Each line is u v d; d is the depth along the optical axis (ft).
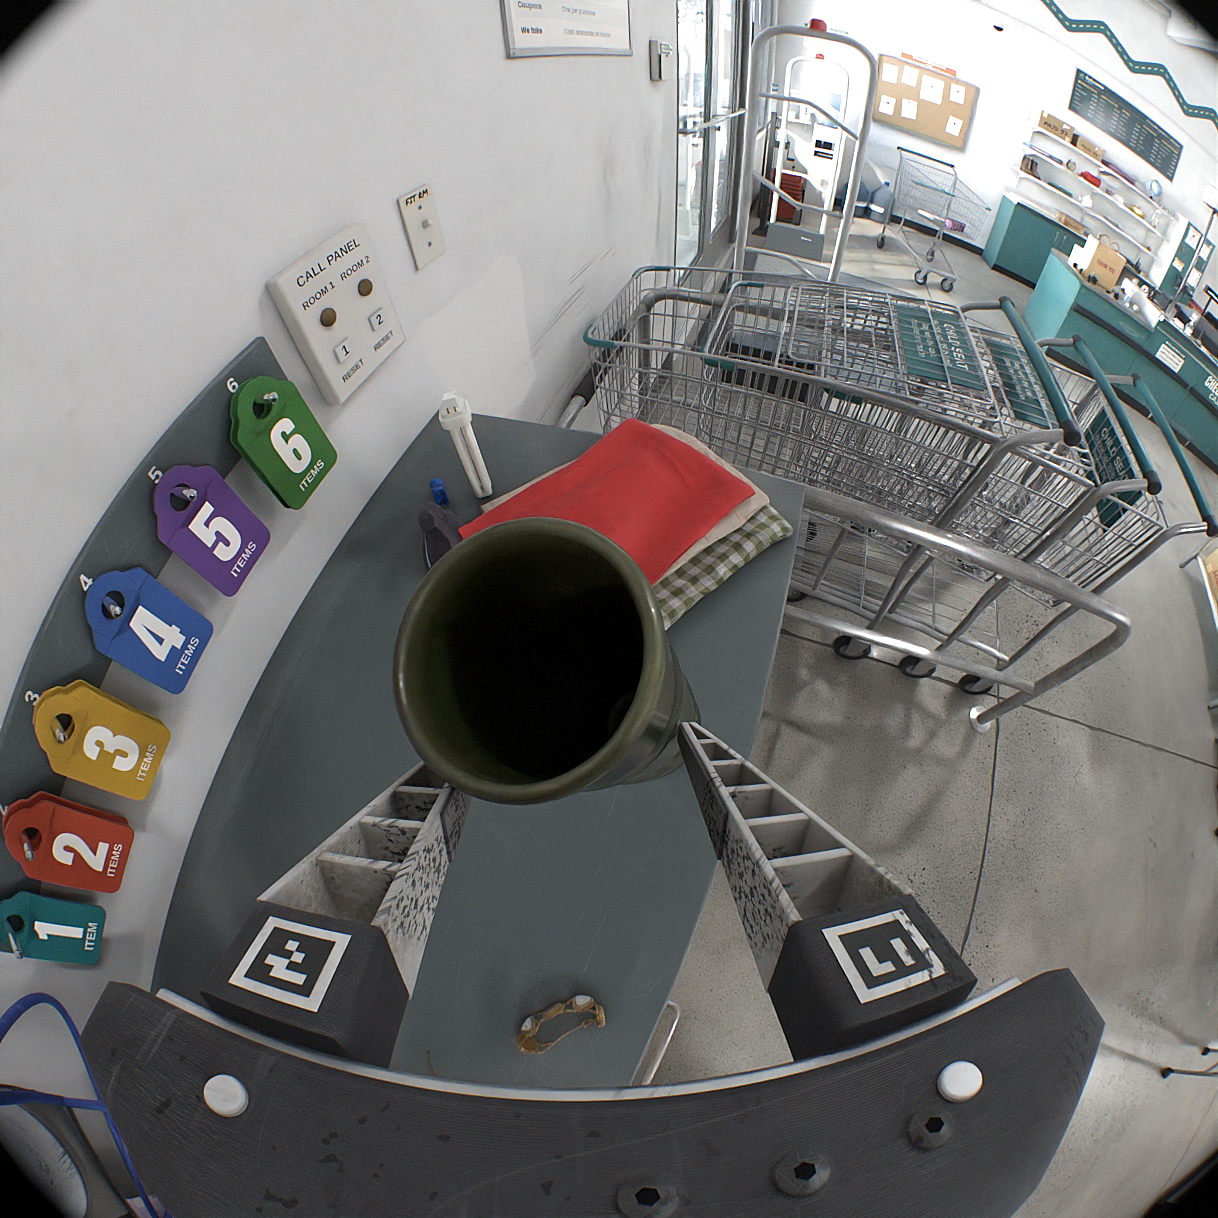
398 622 1.740
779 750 4.344
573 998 1.100
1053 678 3.134
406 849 0.296
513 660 0.508
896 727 4.351
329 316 1.335
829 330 2.922
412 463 2.144
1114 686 4.229
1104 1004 2.273
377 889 0.246
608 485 1.811
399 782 0.353
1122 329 5.992
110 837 0.825
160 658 1.066
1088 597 2.281
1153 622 4.582
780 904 0.223
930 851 3.718
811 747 4.333
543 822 1.390
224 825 1.352
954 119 7.494
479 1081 0.971
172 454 1.007
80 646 0.810
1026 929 3.107
